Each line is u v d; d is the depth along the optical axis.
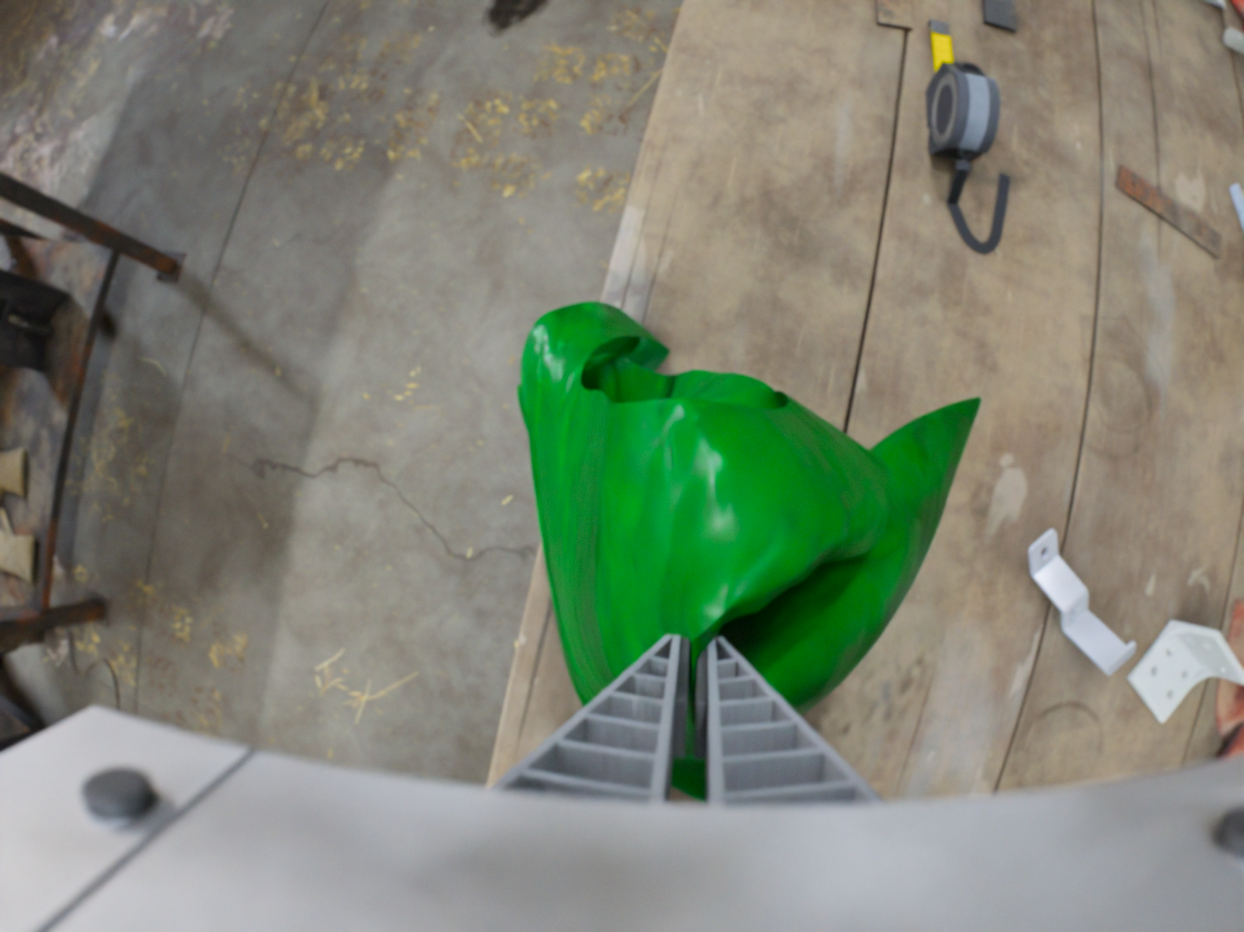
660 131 0.481
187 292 1.446
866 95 0.476
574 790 0.079
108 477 1.432
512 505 1.378
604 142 1.413
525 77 1.432
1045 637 0.448
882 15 0.474
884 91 0.475
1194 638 0.413
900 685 0.451
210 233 1.451
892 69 0.476
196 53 1.493
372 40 1.460
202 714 1.387
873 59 0.477
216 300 1.439
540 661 0.464
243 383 1.423
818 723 0.453
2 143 1.534
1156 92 0.465
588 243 1.401
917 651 0.452
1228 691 0.432
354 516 1.393
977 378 0.460
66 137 1.508
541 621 0.466
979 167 0.469
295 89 1.464
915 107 0.474
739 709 0.105
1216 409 0.449
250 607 1.394
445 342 1.404
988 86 0.401
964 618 0.452
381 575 1.383
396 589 1.380
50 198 0.993
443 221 1.420
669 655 0.138
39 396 1.214
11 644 1.288
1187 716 0.436
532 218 1.410
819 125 0.476
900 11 0.474
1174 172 0.461
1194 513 0.446
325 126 1.451
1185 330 0.454
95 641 1.412
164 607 1.402
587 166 1.407
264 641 1.388
